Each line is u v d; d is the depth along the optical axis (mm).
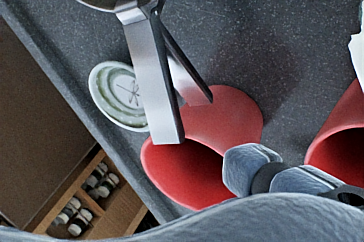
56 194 1305
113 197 1460
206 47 426
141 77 335
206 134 373
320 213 55
